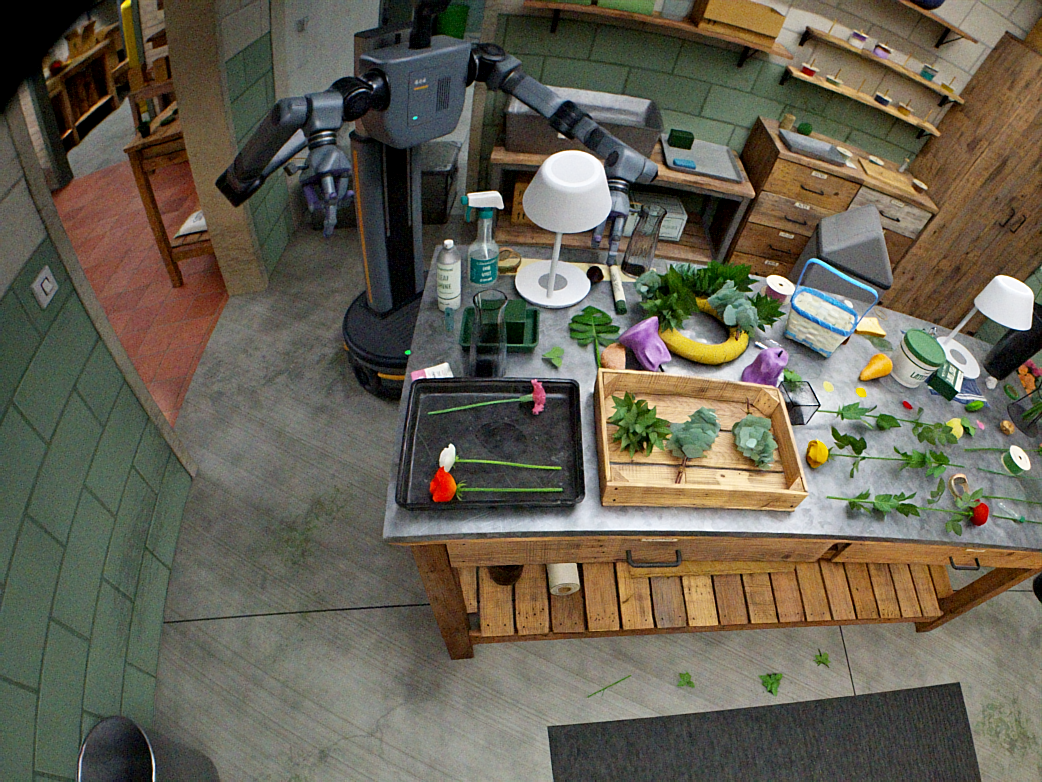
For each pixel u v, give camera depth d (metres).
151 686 1.261
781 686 2.082
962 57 1.647
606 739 1.802
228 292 1.719
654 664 1.944
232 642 1.444
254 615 1.498
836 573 2.055
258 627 1.494
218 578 1.474
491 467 0.993
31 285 0.453
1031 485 1.584
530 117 1.549
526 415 1.052
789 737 2.025
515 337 1.072
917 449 1.424
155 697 1.280
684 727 1.904
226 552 1.507
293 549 1.608
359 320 1.668
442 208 2.175
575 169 0.867
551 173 0.851
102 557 0.992
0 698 0.564
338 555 1.665
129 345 1.480
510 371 1.077
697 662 2.000
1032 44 1.401
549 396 1.084
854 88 1.886
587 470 1.064
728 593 1.873
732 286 1.244
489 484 0.981
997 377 1.723
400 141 1.000
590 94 1.752
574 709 1.802
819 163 1.969
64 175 1.266
